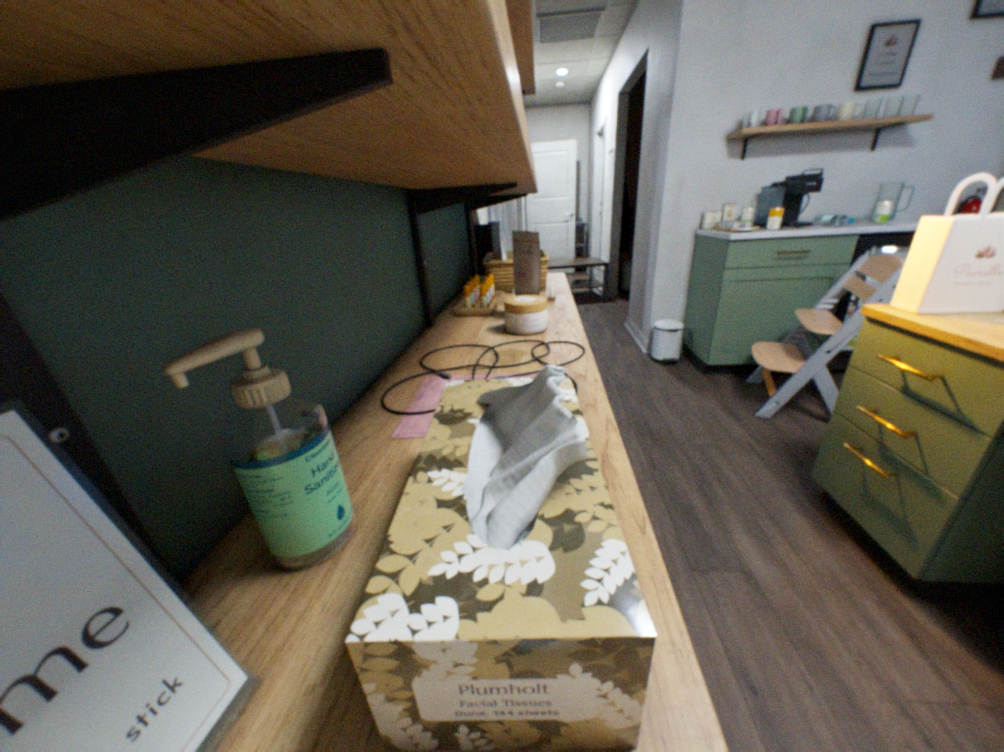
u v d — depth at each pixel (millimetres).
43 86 126
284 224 390
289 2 87
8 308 177
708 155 2376
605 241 4801
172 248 271
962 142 2241
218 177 311
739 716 852
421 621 149
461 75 141
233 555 289
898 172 2329
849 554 1214
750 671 931
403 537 189
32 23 90
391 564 175
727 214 2408
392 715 165
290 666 214
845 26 2076
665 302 2773
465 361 638
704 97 2257
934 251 995
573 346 676
